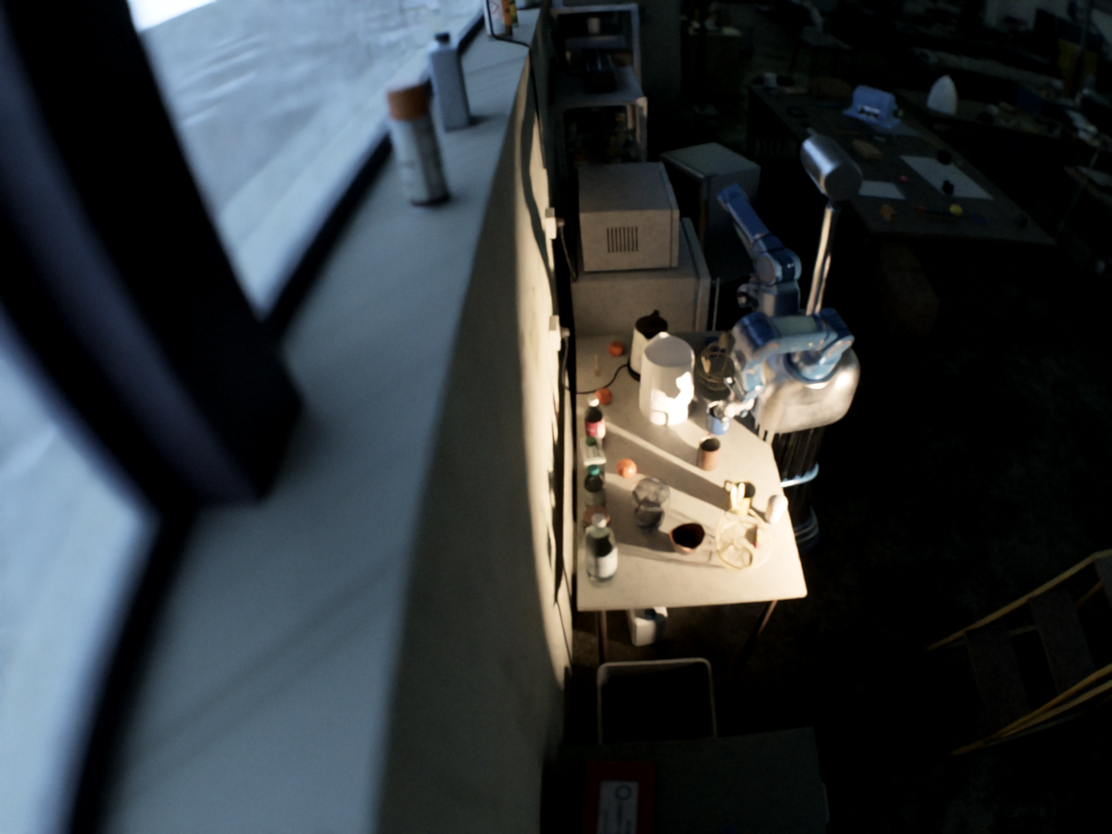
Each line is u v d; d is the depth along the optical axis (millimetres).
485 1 1685
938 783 1711
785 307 1791
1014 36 10518
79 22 240
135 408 409
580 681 2240
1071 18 9521
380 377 606
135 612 407
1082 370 3058
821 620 2281
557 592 1827
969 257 4019
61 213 277
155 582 438
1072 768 1561
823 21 5989
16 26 190
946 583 2287
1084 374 3031
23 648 408
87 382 374
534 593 1277
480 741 677
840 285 3838
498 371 972
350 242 823
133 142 320
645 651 2298
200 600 439
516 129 1346
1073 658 1518
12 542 2952
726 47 6373
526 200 1496
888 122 3723
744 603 2388
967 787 1665
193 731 359
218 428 440
